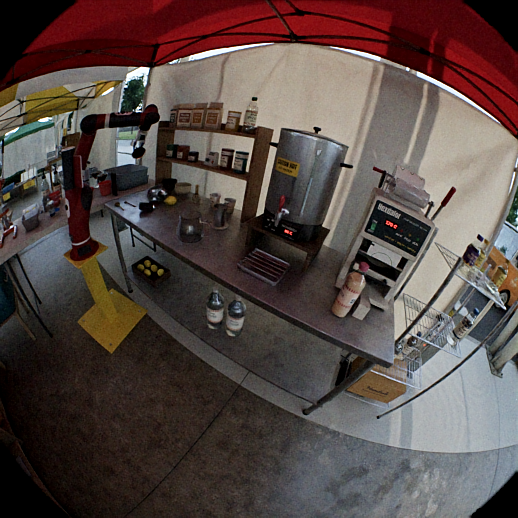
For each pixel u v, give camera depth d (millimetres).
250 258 837
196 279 1482
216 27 753
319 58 724
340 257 1017
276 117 1025
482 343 482
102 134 1952
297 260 906
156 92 1260
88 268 885
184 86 1121
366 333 624
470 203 687
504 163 447
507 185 492
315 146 591
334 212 1163
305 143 594
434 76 472
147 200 1132
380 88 679
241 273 754
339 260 990
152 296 1241
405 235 595
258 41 762
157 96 1281
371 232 652
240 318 1060
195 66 1025
